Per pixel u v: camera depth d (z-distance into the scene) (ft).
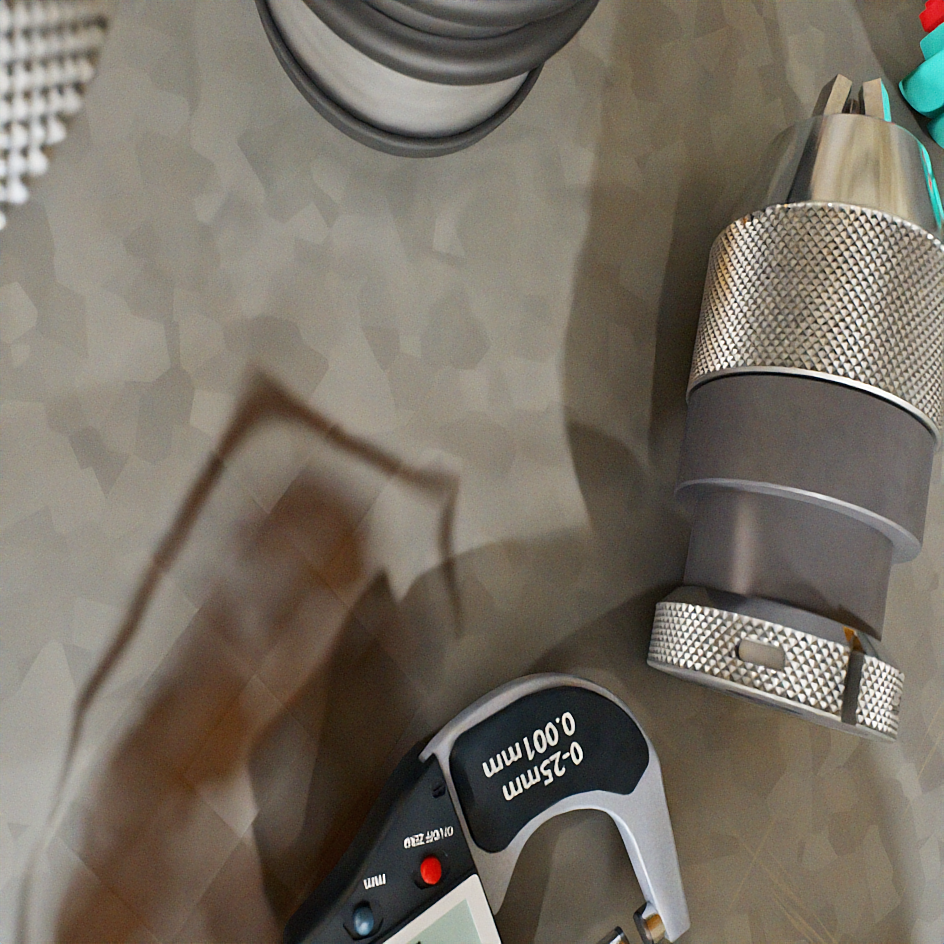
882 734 0.470
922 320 0.491
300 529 0.536
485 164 0.597
